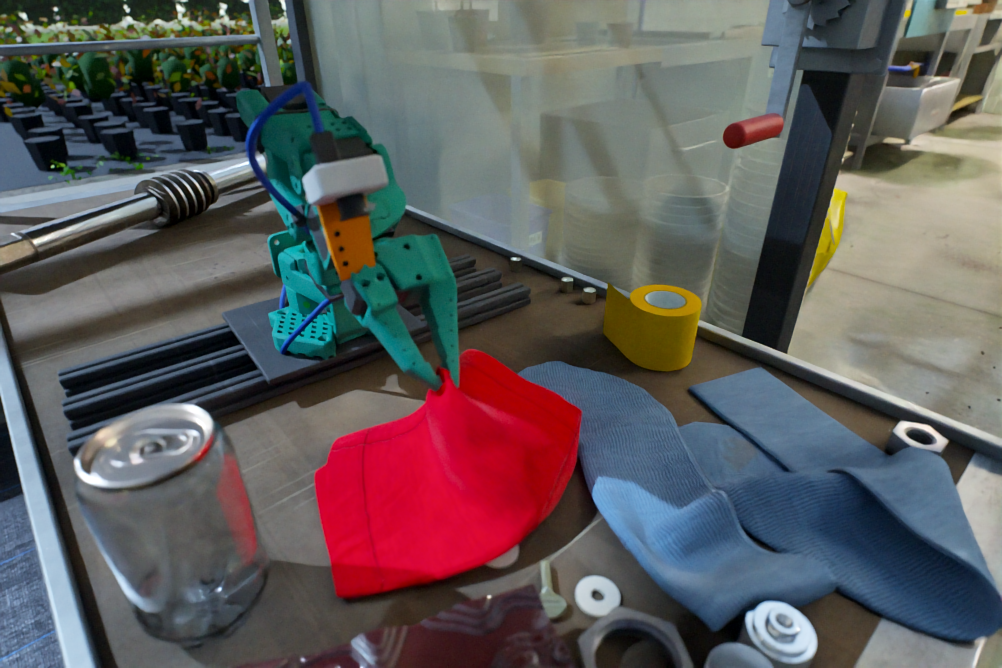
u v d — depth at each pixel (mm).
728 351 539
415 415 425
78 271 717
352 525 358
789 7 619
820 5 629
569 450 384
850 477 359
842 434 428
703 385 485
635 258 1427
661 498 375
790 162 790
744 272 1179
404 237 356
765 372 501
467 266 686
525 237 1740
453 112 2206
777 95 659
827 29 639
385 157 384
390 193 376
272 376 463
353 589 317
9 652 1009
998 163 3906
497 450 344
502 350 544
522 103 1537
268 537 356
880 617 306
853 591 315
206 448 256
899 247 2609
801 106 755
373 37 1887
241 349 514
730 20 3228
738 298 1210
